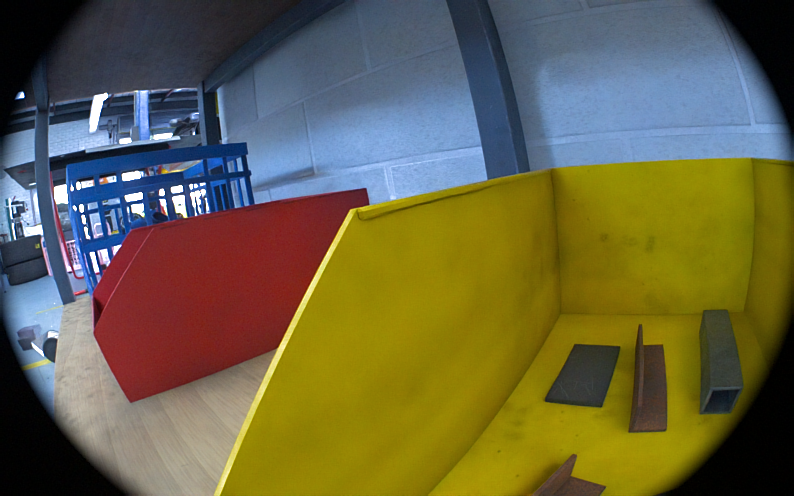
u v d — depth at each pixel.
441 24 0.501
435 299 0.142
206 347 0.296
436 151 0.576
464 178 0.557
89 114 6.132
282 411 0.081
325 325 0.096
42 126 0.529
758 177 0.180
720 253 0.226
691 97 0.310
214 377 0.289
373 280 0.113
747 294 0.209
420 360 0.132
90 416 0.187
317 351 0.093
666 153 0.356
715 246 0.229
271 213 0.357
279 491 0.073
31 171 1.302
